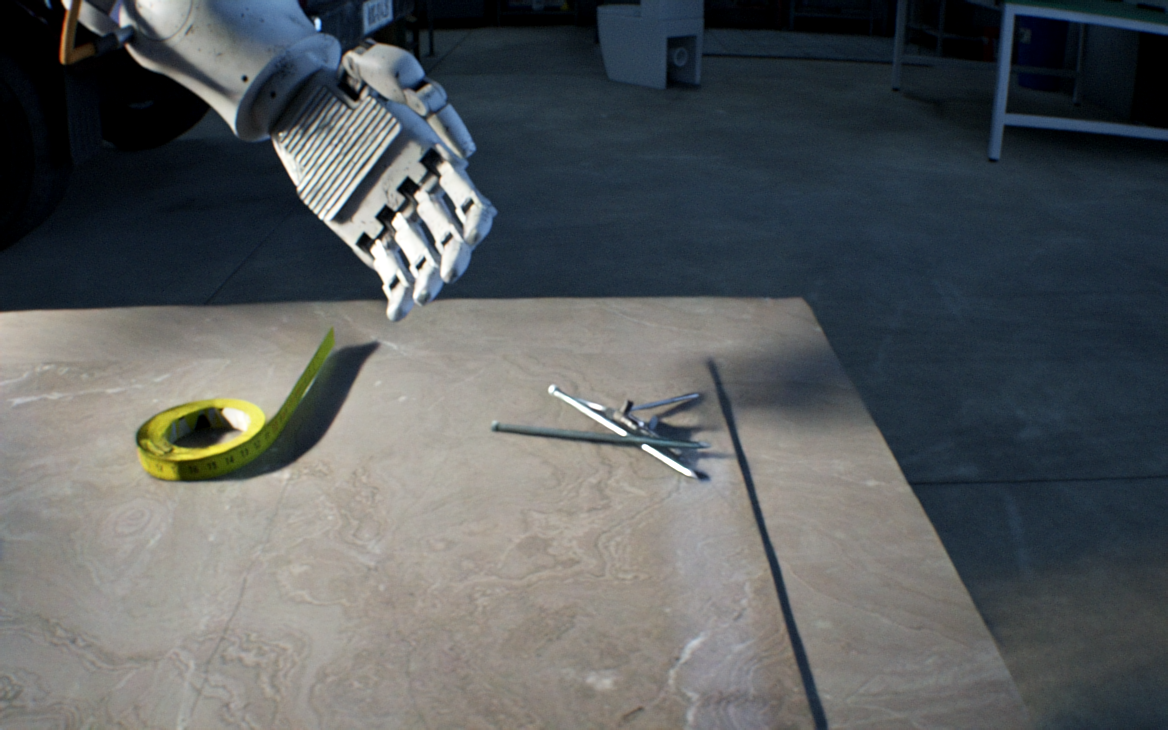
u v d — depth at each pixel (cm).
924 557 45.8
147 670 37.4
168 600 41.6
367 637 40.1
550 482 51.3
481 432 55.9
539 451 54.1
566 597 42.9
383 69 49.7
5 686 35.5
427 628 40.8
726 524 48.0
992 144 431.4
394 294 52.8
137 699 35.8
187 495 49.3
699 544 46.5
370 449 54.0
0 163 308.9
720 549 46.2
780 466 53.3
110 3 54.4
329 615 41.3
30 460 51.8
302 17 56.7
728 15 933.8
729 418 58.1
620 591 43.3
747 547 46.3
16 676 36.1
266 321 70.5
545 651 39.7
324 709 36.2
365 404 58.7
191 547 45.2
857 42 829.3
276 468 51.9
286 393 59.8
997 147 431.7
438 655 39.3
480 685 37.8
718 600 42.8
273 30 52.4
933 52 797.6
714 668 38.9
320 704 36.5
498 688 37.7
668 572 44.6
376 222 55.1
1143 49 547.9
